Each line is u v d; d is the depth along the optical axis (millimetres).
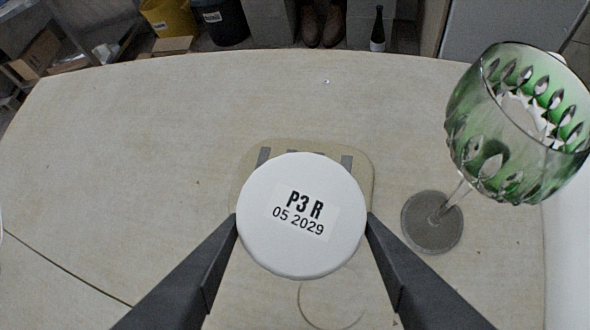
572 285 162
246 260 269
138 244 292
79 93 470
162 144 357
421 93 334
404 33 1461
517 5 727
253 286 256
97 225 312
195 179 322
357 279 245
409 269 111
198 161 334
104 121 406
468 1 793
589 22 656
